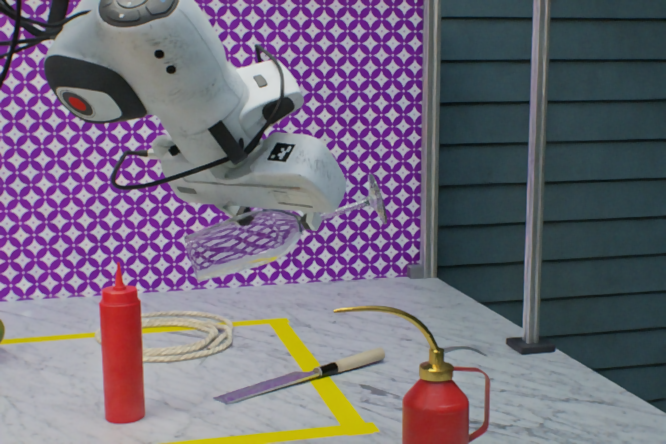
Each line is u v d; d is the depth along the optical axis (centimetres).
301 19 187.0
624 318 247.6
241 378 135.8
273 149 91.2
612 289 245.1
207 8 182.1
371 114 193.9
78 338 156.4
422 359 144.3
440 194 230.1
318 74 189.7
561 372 137.8
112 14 77.7
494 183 233.2
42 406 124.9
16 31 64.1
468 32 224.7
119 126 181.7
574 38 231.2
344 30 189.6
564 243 239.9
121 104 83.5
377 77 192.9
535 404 124.7
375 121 194.4
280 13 185.8
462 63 226.0
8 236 179.9
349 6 189.0
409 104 195.6
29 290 182.6
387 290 189.4
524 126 231.9
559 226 239.2
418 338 155.5
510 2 225.6
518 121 231.4
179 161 95.5
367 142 194.7
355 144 194.1
